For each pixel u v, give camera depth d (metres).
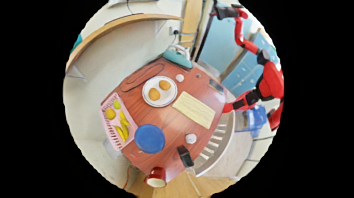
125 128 0.204
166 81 0.344
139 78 0.389
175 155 0.192
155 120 0.274
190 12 0.255
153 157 0.175
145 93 0.321
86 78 0.107
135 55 0.347
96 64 0.142
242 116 1.012
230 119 0.261
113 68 0.263
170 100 0.314
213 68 1.512
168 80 0.378
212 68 1.536
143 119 0.268
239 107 0.379
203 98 0.357
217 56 1.192
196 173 0.107
